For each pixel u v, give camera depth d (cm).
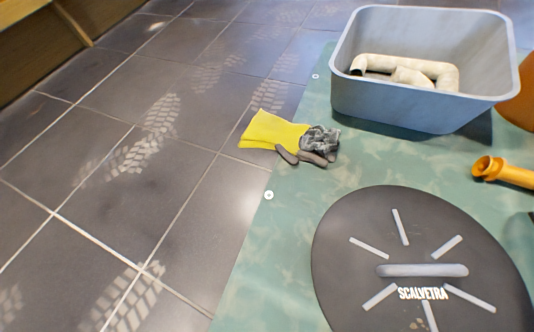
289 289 35.2
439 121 42.5
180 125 58.9
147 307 36.8
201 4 98.1
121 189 50.5
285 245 38.8
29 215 50.3
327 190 43.1
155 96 67.2
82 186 52.6
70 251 44.1
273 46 72.5
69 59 88.5
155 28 91.9
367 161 45.2
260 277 36.7
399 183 41.8
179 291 37.4
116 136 60.2
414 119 44.7
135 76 74.7
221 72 68.9
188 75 70.6
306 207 41.8
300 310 33.5
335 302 31.6
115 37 92.8
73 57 88.6
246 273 37.2
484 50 47.2
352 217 37.2
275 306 34.2
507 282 30.0
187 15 94.2
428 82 48.1
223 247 40.2
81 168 55.7
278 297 34.8
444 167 42.2
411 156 44.4
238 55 72.6
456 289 29.6
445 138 45.5
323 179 44.4
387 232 34.8
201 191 47.2
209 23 87.4
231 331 33.3
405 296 30.2
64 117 68.1
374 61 55.8
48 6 78.5
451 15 48.9
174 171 51.0
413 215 35.6
